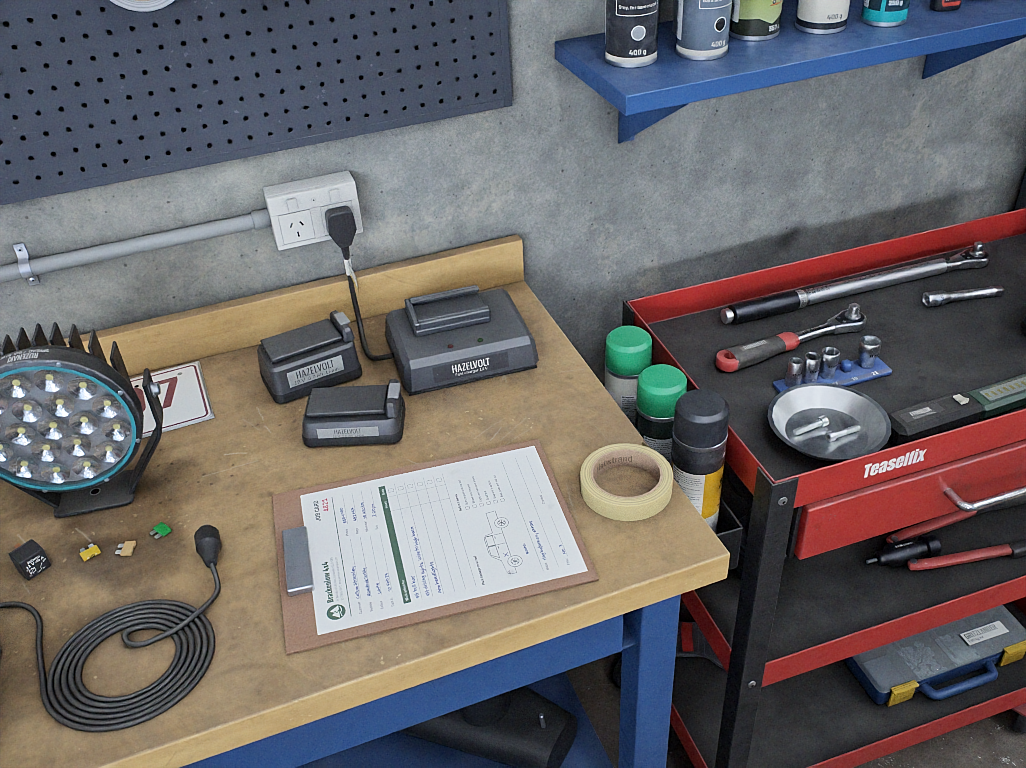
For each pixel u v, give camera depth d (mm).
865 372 1334
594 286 1562
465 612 972
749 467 1169
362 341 1347
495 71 1272
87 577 1036
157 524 1093
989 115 1659
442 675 958
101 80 1127
